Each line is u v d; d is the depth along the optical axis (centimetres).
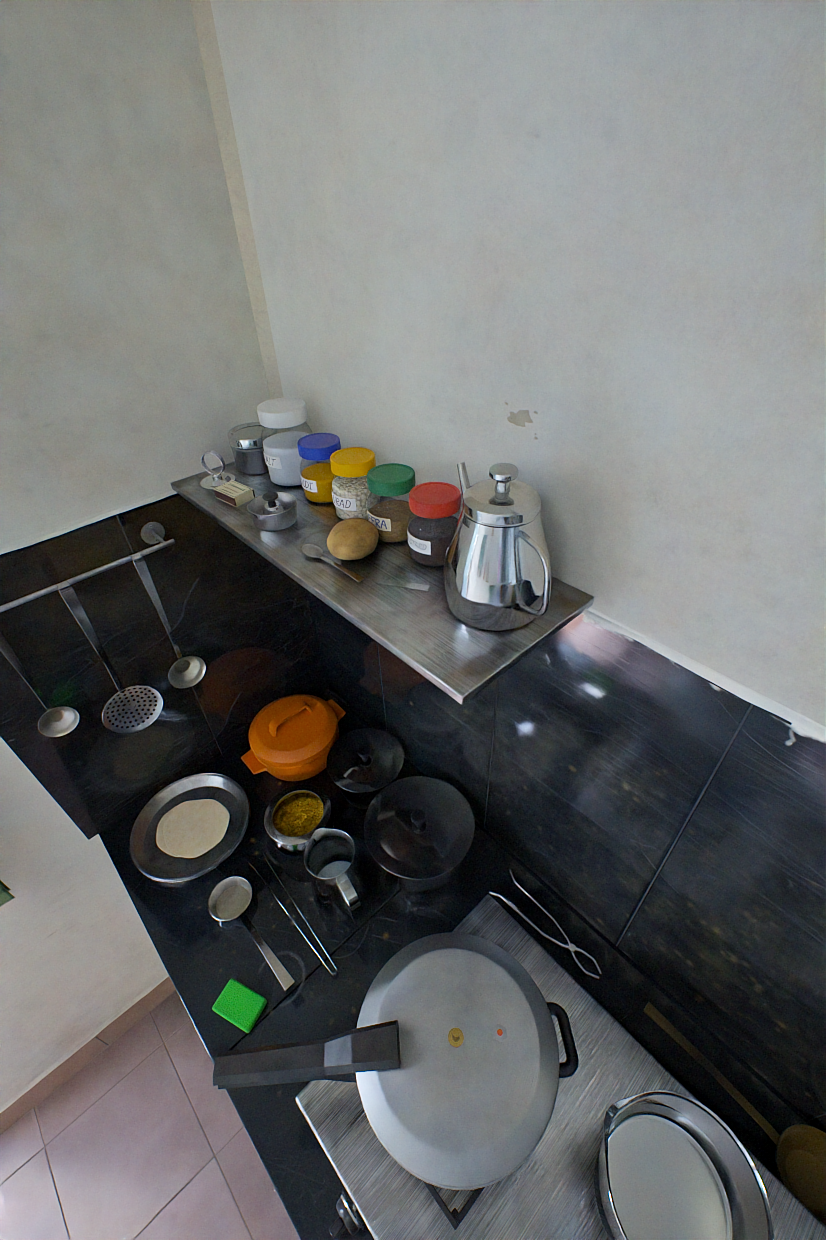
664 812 68.9
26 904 109.7
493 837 110.1
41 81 59.9
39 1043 131.3
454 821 100.2
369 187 58.1
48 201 64.7
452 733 102.2
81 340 73.0
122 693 96.8
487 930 88.8
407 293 61.0
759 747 54.1
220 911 100.5
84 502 82.5
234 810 115.6
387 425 74.5
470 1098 56.7
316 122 59.3
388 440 75.9
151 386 81.4
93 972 132.7
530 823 96.0
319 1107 72.6
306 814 111.5
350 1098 73.2
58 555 83.2
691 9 33.6
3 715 88.8
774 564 45.2
